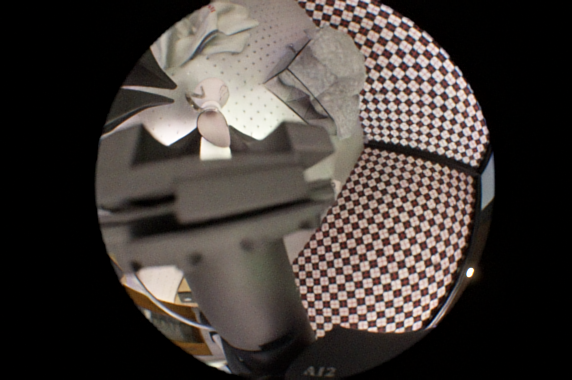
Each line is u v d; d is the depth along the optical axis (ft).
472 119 0.397
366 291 1.083
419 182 1.336
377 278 1.104
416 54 0.486
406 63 0.663
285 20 0.622
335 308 1.132
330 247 1.655
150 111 0.402
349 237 1.587
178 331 1.165
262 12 0.472
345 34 0.552
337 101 0.920
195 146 0.253
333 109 0.943
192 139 0.216
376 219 1.499
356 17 0.498
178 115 0.566
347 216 1.763
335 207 1.948
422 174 1.347
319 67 0.610
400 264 1.035
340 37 0.533
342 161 1.844
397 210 1.381
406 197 1.378
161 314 1.103
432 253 0.844
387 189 1.601
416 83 0.768
